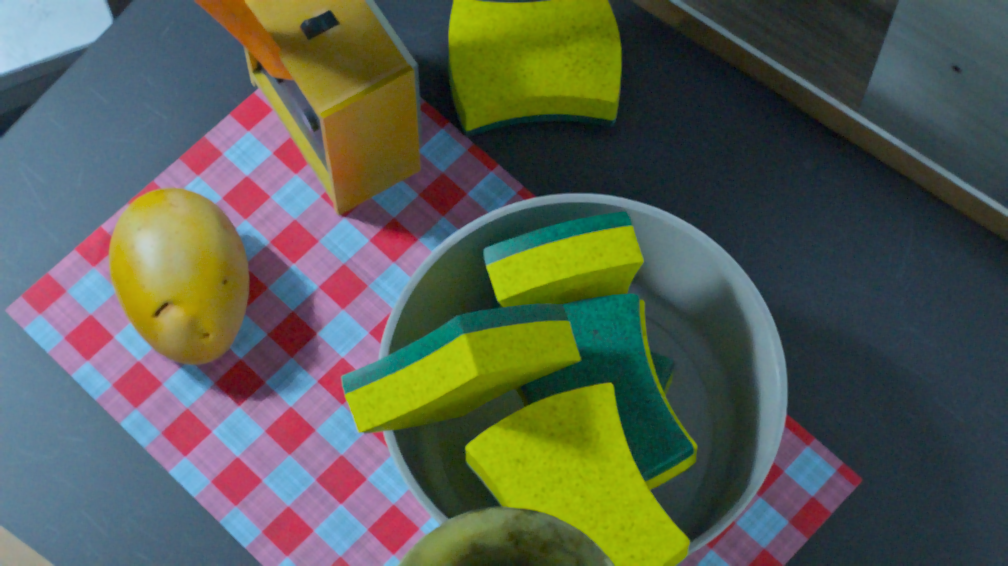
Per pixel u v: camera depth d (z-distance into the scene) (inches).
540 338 33.59
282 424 38.39
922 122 46.49
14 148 40.82
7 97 44.38
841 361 39.07
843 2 76.33
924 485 38.05
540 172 40.69
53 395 38.66
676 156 40.86
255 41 36.84
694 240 37.17
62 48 43.71
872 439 38.42
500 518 30.06
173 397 38.59
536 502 33.14
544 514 29.93
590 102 40.26
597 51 40.56
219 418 38.43
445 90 41.44
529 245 35.73
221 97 41.34
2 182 40.51
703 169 40.74
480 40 40.67
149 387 38.67
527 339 33.34
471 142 40.89
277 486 37.88
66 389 38.71
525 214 37.46
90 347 39.00
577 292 36.26
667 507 37.62
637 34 42.02
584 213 37.67
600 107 40.37
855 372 38.97
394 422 34.48
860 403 38.72
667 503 37.65
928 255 40.00
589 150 40.90
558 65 40.42
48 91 41.37
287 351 39.00
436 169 40.63
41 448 38.22
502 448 33.50
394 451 35.36
